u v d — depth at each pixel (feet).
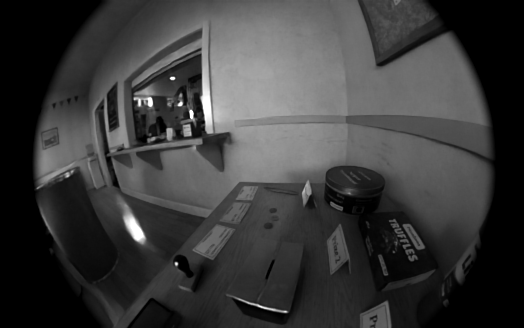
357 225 0.983
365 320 0.281
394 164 1.243
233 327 0.377
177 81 14.060
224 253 0.870
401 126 1.006
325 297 0.499
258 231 1.090
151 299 0.403
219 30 2.731
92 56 2.902
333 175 1.359
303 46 2.537
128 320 0.208
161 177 4.868
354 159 2.602
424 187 0.728
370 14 0.815
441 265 0.304
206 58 3.029
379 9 0.613
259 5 2.277
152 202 5.610
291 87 2.942
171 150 4.295
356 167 1.507
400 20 0.450
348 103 2.678
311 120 3.027
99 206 4.682
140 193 5.820
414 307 0.198
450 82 0.289
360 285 0.501
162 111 16.843
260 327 0.383
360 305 0.387
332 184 1.227
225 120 3.540
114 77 4.090
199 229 1.112
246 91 3.190
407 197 0.966
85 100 5.440
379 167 1.608
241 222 1.211
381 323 0.198
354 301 0.423
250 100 3.243
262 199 1.579
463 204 0.274
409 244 0.522
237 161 3.826
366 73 1.605
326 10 1.994
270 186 1.881
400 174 1.121
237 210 1.383
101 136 7.060
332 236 0.853
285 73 2.861
